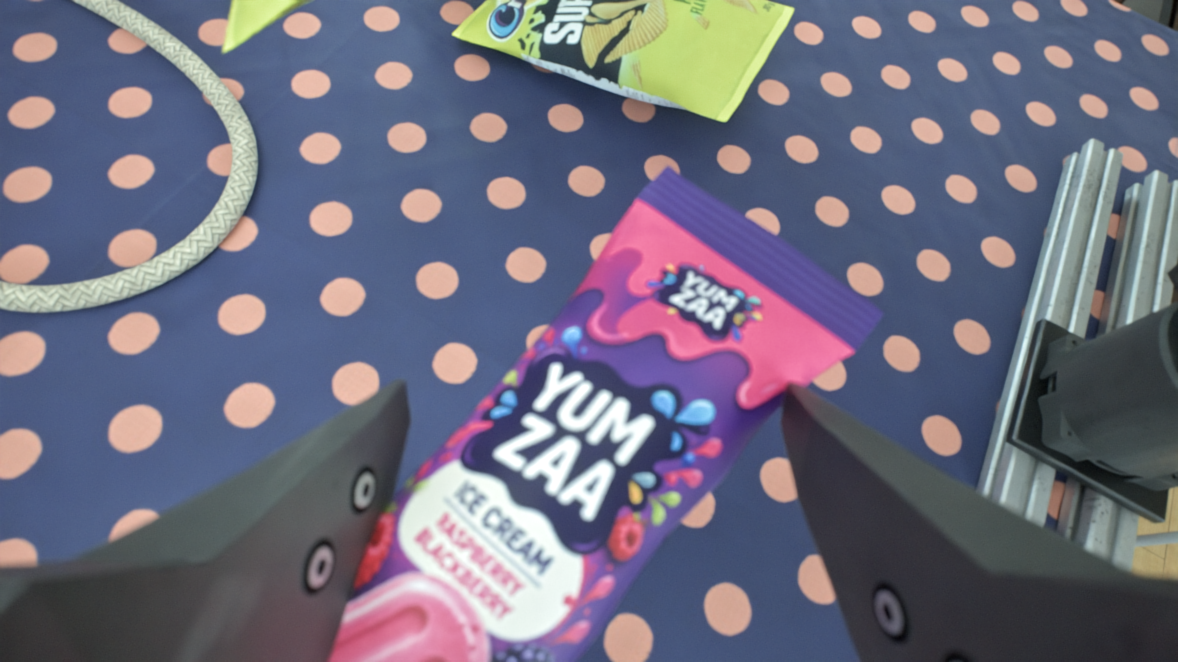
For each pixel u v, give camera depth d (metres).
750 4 0.341
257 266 0.287
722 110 0.308
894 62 0.398
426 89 0.341
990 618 0.070
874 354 0.311
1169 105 0.416
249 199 0.296
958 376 0.312
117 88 0.316
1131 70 0.425
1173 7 1.431
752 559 0.264
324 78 0.335
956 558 0.075
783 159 0.354
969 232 0.350
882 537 0.090
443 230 0.307
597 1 0.329
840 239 0.337
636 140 0.345
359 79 0.337
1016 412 0.281
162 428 0.254
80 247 0.280
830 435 0.103
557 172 0.330
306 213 0.301
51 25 0.326
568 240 0.314
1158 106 0.414
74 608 0.056
